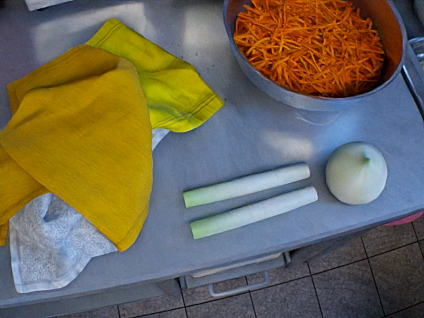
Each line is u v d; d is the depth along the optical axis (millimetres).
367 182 417
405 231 1302
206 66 521
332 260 1264
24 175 415
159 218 445
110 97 442
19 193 407
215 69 520
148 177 432
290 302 1212
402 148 484
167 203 452
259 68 473
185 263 427
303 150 480
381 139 488
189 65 511
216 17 553
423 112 501
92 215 399
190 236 438
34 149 422
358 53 482
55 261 410
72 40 535
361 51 490
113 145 430
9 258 421
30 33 540
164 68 511
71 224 385
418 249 1278
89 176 412
